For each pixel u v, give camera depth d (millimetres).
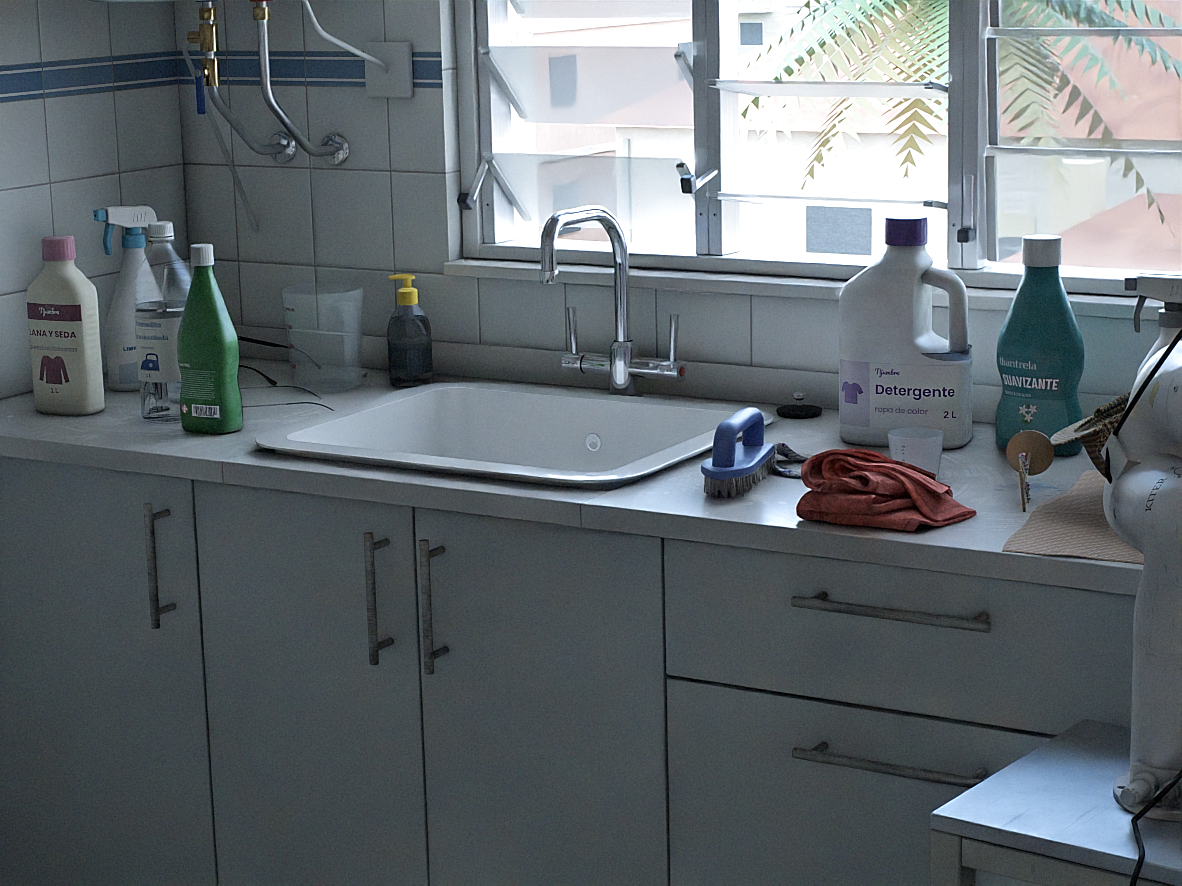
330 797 3085
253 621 3094
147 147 3682
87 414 3320
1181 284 2838
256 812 3157
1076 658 2509
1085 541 2519
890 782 2653
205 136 3724
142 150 3672
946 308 3135
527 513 2788
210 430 3173
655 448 3236
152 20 3666
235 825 3181
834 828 2702
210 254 3148
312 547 3019
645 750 2816
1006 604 2539
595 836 2878
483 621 2902
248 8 3632
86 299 3292
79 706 3290
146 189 3688
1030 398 2919
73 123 3537
